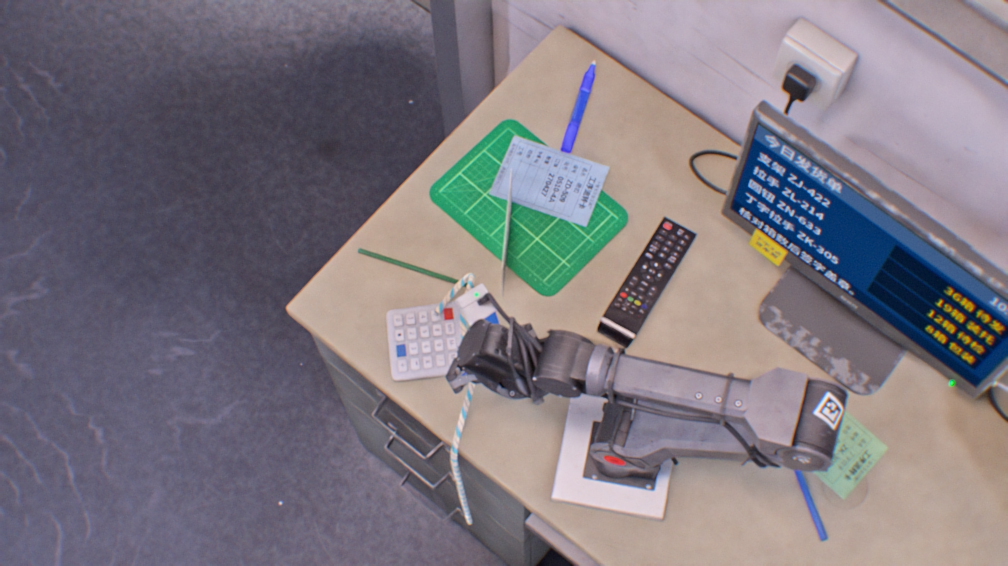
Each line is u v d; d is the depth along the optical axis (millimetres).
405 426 1887
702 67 1759
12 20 2824
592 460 1632
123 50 2785
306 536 2368
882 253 1477
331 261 1764
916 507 1625
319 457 2427
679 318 1729
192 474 2413
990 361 1486
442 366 1688
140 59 2775
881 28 1424
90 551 2354
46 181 2660
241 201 2636
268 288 2561
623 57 1888
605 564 1603
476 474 1791
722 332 1721
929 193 1608
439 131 2696
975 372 1532
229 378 2488
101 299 2554
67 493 2397
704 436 1419
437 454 1884
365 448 2433
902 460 1650
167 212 2628
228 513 2384
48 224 2620
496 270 1758
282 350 2510
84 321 2535
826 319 1712
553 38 1902
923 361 1607
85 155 2683
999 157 1449
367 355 1711
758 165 1522
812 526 1618
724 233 1777
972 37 1257
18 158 2682
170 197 2642
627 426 1496
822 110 1637
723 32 1656
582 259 1759
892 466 1647
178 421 2454
